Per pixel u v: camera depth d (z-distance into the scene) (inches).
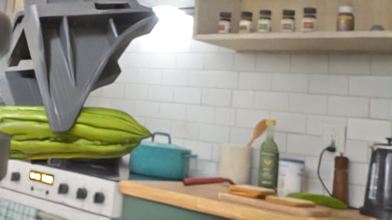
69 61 16.96
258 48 97.86
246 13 93.42
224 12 95.74
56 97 16.45
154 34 117.76
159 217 79.51
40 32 16.71
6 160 7.55
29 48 17.18
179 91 110.85
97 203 84.43
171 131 110.43
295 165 85.04
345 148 87.61
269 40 88.50
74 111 16.38
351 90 88.56
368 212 74.84
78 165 101.29
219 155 96.03
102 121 16.42
